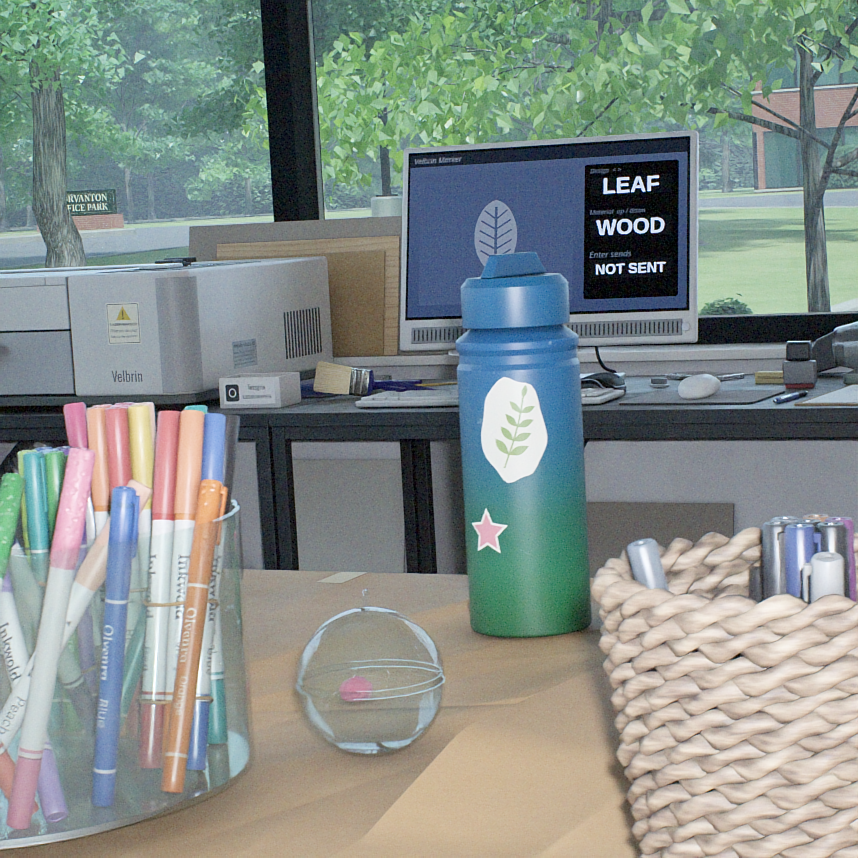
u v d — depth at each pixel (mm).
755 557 929
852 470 3952
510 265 1494
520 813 1051
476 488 1495
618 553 4135
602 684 1243
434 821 1052
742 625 777
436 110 10049
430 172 4028
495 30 30095
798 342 3650
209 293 3900
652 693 814
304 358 4230
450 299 3988
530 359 1471
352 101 11230
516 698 1320
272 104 4418
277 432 3725
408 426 3620
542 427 1475
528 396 1471
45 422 3917
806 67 10884
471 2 11472
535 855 1004
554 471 1482
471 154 4005
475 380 1483
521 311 1471
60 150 26187
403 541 4313
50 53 23245
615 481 4147
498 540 1487
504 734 1134
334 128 11461
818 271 10922
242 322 4009
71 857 1042
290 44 4394
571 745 1123
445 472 4294
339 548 4372
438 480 4303
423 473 4254
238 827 1077
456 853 1014
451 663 1429
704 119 13362
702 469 4071
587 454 4164
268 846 1042
